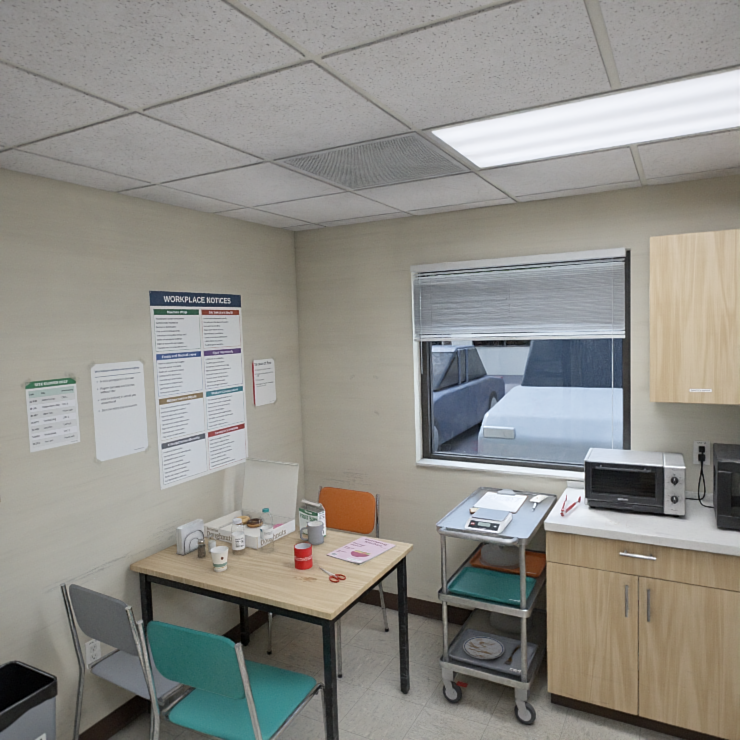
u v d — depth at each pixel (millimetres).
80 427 2481
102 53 1312
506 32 1276
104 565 2587
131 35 1237
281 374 3725
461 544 3445
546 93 1627
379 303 3579
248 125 1805
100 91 1517
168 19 1178
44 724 2037
